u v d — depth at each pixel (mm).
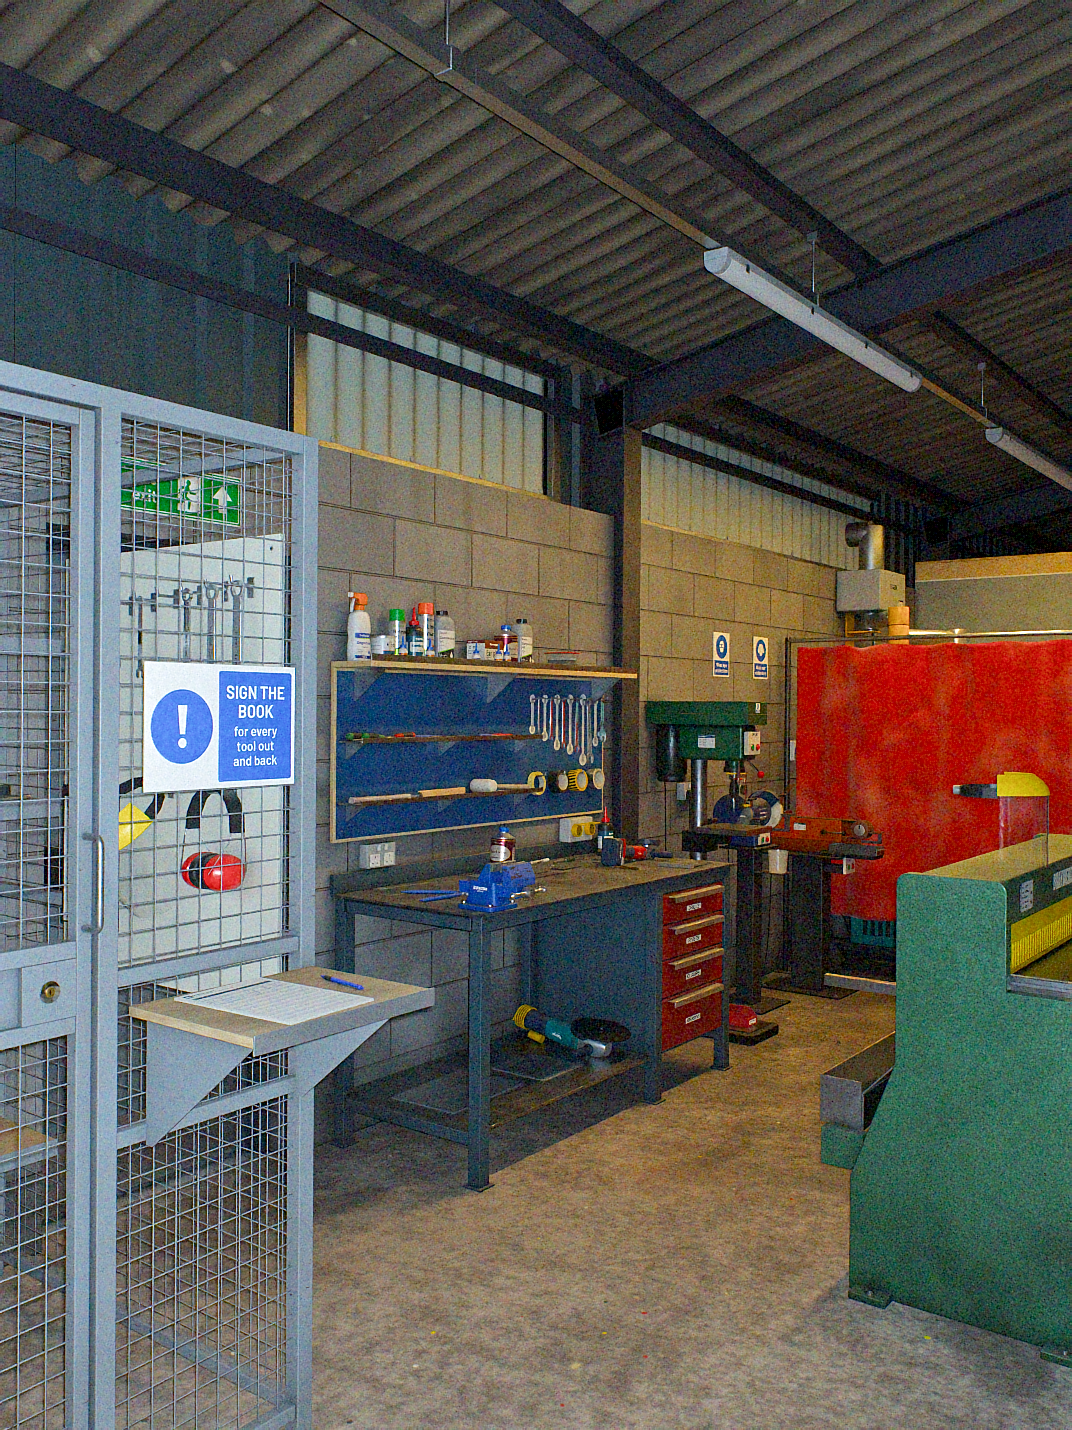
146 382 3910
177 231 3970
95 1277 2112
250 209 3711
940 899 3061
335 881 4228
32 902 3345
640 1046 4789
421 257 4438
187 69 3354
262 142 3674
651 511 6443
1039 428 8005
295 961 2493
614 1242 3471
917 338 6127
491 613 4951
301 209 3965
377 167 3942
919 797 6646
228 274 4138
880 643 8389
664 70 3658
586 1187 3868
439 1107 4075
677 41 3583
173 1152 3906
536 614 5198
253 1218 3615
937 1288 3064
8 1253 3166
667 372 5506
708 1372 2793
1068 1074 2877
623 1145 4243
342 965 4211
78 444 2085
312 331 4342
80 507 2084
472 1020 3854
